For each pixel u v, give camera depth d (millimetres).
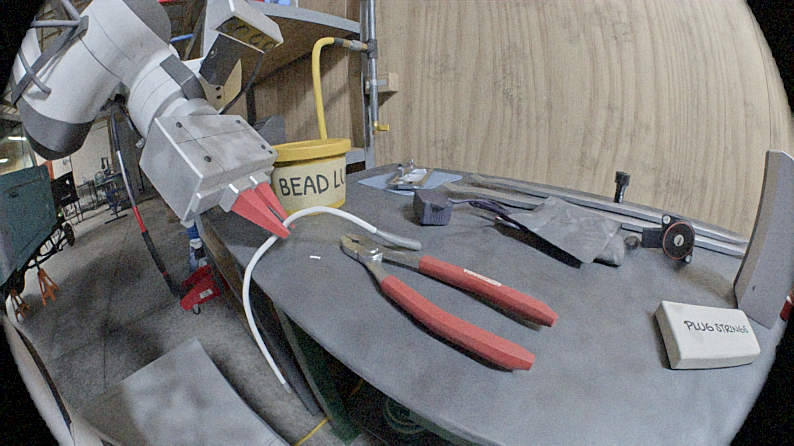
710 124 175
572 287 160
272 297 171
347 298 170
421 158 644
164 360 209
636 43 241
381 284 169
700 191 227
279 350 572
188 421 142
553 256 205
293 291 175
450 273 175
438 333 129
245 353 969
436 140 600
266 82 1046
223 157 167
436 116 579
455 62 501
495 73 456
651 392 58
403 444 494
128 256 1680
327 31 585
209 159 148
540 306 126
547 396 84
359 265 211
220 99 217
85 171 3480
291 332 398
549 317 120
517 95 444
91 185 3665
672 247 159
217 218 325
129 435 76
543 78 398
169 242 2058
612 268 172
